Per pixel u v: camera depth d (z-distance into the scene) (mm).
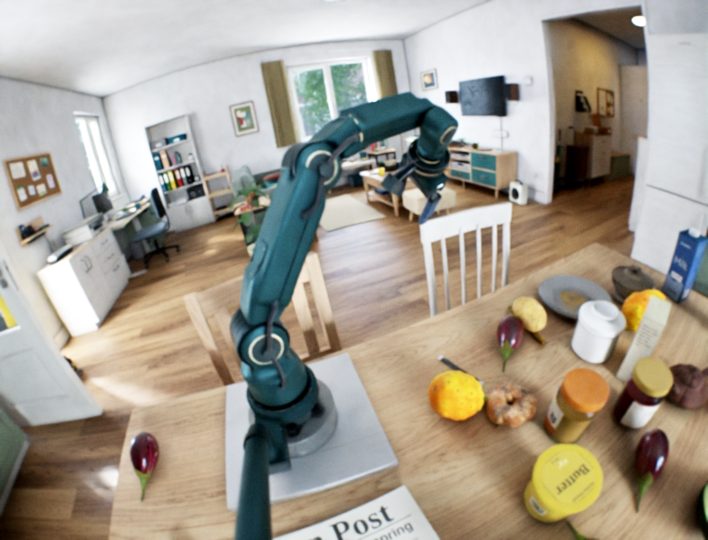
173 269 3302
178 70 3987
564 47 2972
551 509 229
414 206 3048
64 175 2614
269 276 332
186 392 1539
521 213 3111
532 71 2720
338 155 336
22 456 977
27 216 1900
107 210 3351
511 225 2860
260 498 176
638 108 3432
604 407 366
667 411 295
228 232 4209
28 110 1866
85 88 2937
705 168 1008
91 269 2356
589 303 486
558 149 3323
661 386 260
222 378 828
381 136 371
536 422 394
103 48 2110
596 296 602
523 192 3276
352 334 1822
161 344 1991
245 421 488
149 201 4127
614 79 3493
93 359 1889
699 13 761
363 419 464
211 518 333
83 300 2153
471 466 363
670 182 1319
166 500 355
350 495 360
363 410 481
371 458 396
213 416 521
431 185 462
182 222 4712
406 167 442
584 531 214
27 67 1539
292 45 4361
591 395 303
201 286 2762
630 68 3220
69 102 2705
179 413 531
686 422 257
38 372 1132
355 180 5287
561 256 2154
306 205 326
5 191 1591
